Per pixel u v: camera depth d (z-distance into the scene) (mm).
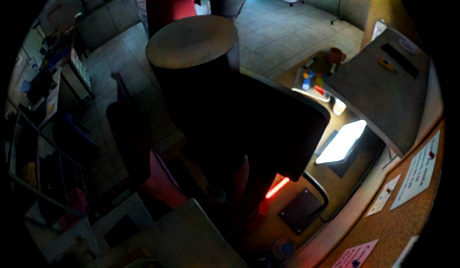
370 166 699
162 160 751
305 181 676
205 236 224
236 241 595
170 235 228
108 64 2779
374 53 441
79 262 572
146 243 222
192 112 187
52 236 926
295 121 179
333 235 393
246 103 211
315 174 684
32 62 1741
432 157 138
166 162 742
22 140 1099
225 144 242
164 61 140
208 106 182
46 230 897
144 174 494
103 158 1781
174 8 279
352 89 372
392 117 319
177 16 293
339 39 2440
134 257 193
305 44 2389
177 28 161
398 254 92
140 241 224
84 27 2765
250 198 423
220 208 481
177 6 279
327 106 843
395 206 177
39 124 1149
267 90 179
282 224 606
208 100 175
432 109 238
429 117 242
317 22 2756
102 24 3006
